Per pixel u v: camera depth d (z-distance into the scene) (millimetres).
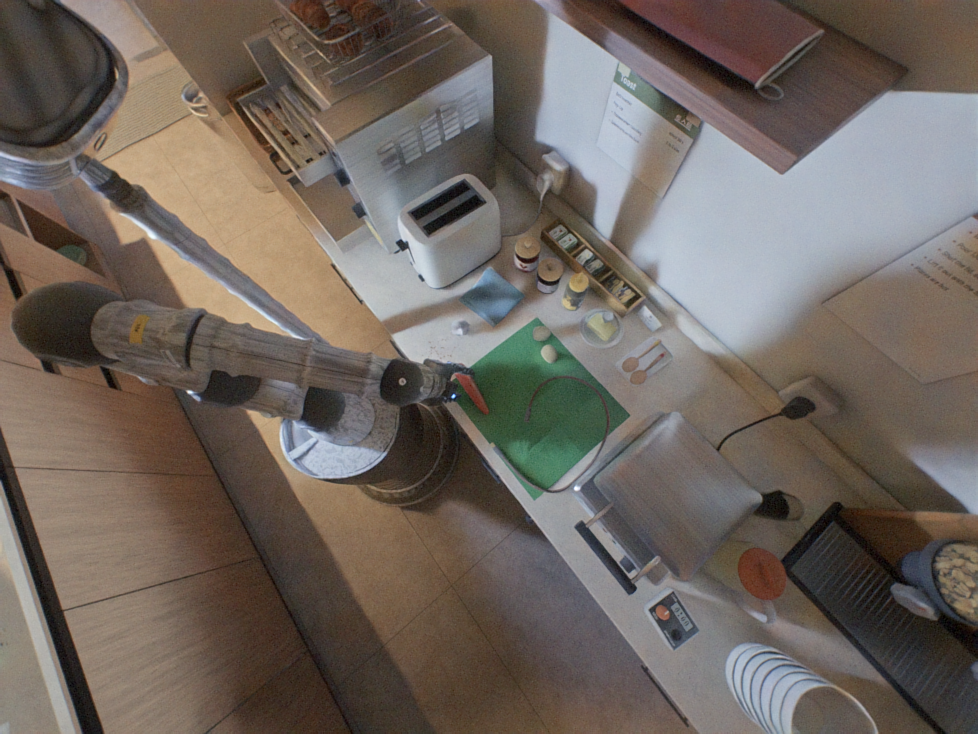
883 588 763
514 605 1543
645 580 793
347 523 1662
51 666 779
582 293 927
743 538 816
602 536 823
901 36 401
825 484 849
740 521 662
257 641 1288
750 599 777
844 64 415
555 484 862
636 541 730
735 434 891
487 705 1434
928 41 389
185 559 1258
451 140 888
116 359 494
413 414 1160
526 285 1040
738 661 687
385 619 1536
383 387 573
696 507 665
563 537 824
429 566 1598
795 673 600
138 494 1269
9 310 1315
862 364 661
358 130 725
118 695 863
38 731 729
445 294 1036
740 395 923
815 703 595
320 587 1580
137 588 1059
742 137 402
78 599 920
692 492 674
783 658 650
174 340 439
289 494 1709
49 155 330
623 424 905
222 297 2066
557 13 487
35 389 1198
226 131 1919
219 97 1249
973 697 701
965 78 385
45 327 410
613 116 752
